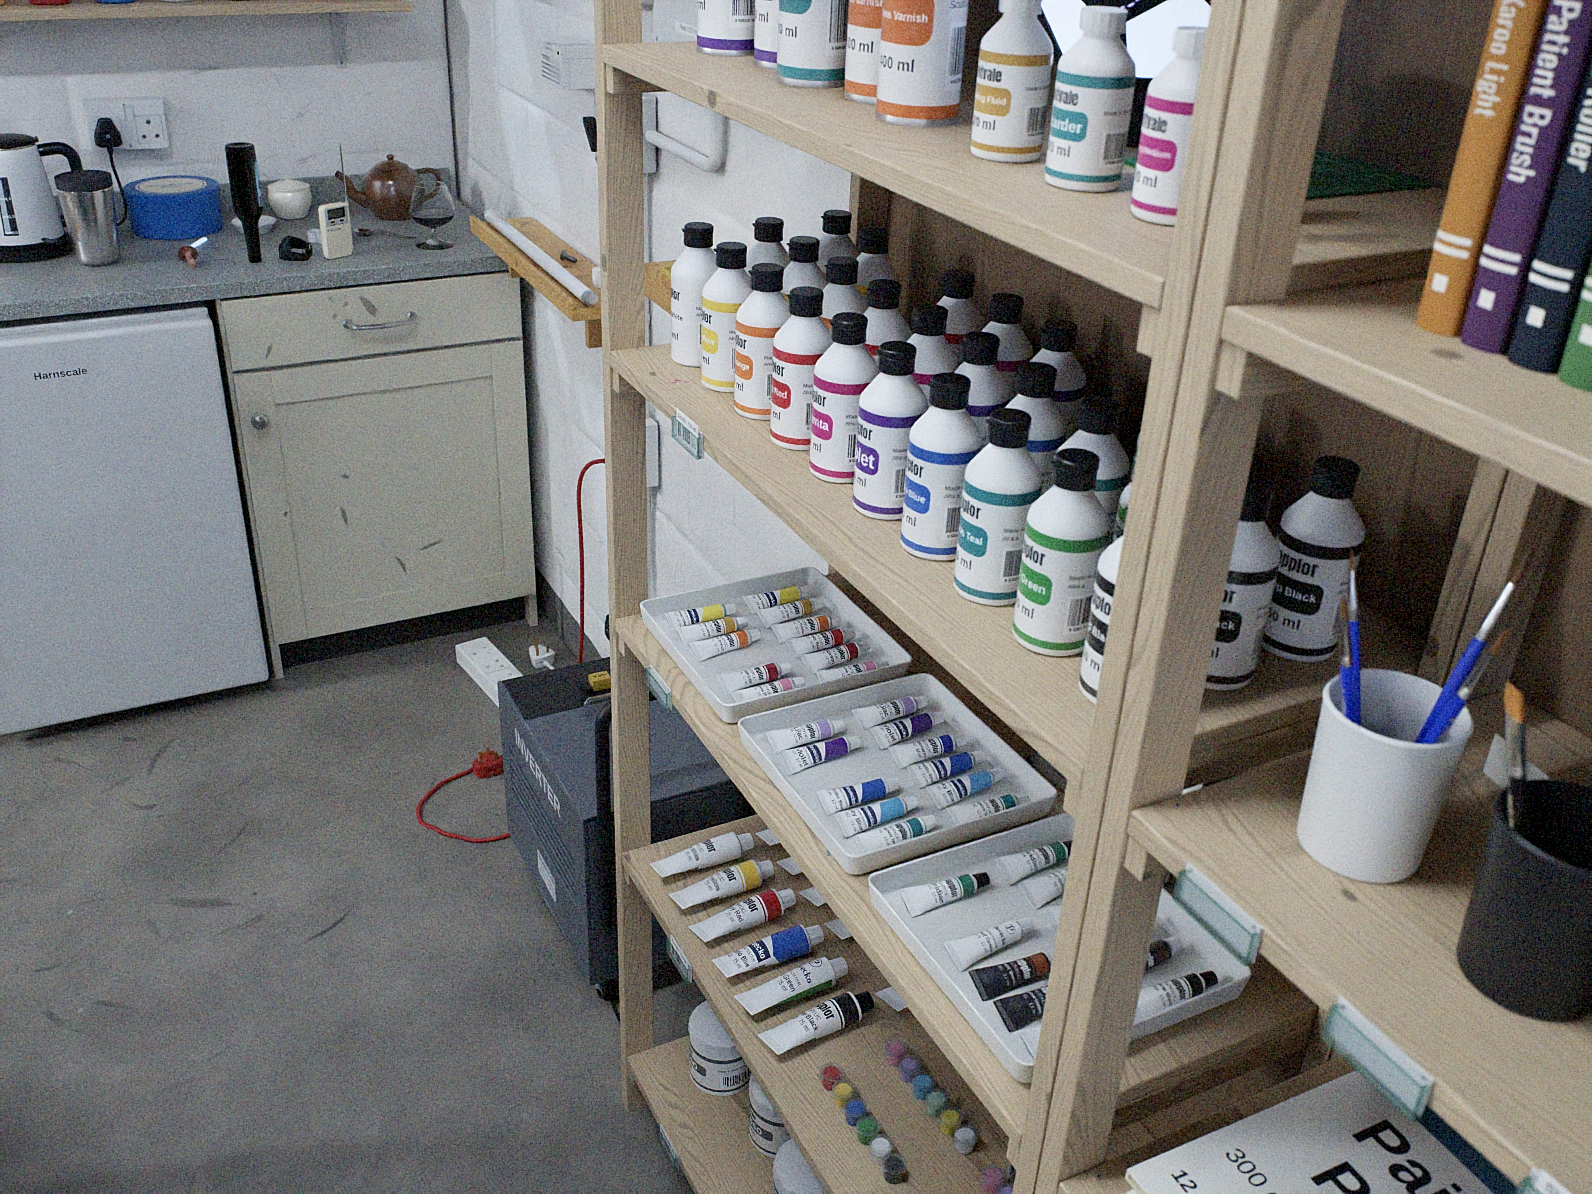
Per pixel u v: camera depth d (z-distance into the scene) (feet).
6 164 8.880
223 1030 7.408
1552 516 3.138
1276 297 2.440
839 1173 4.833
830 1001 5.384
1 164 8.869
